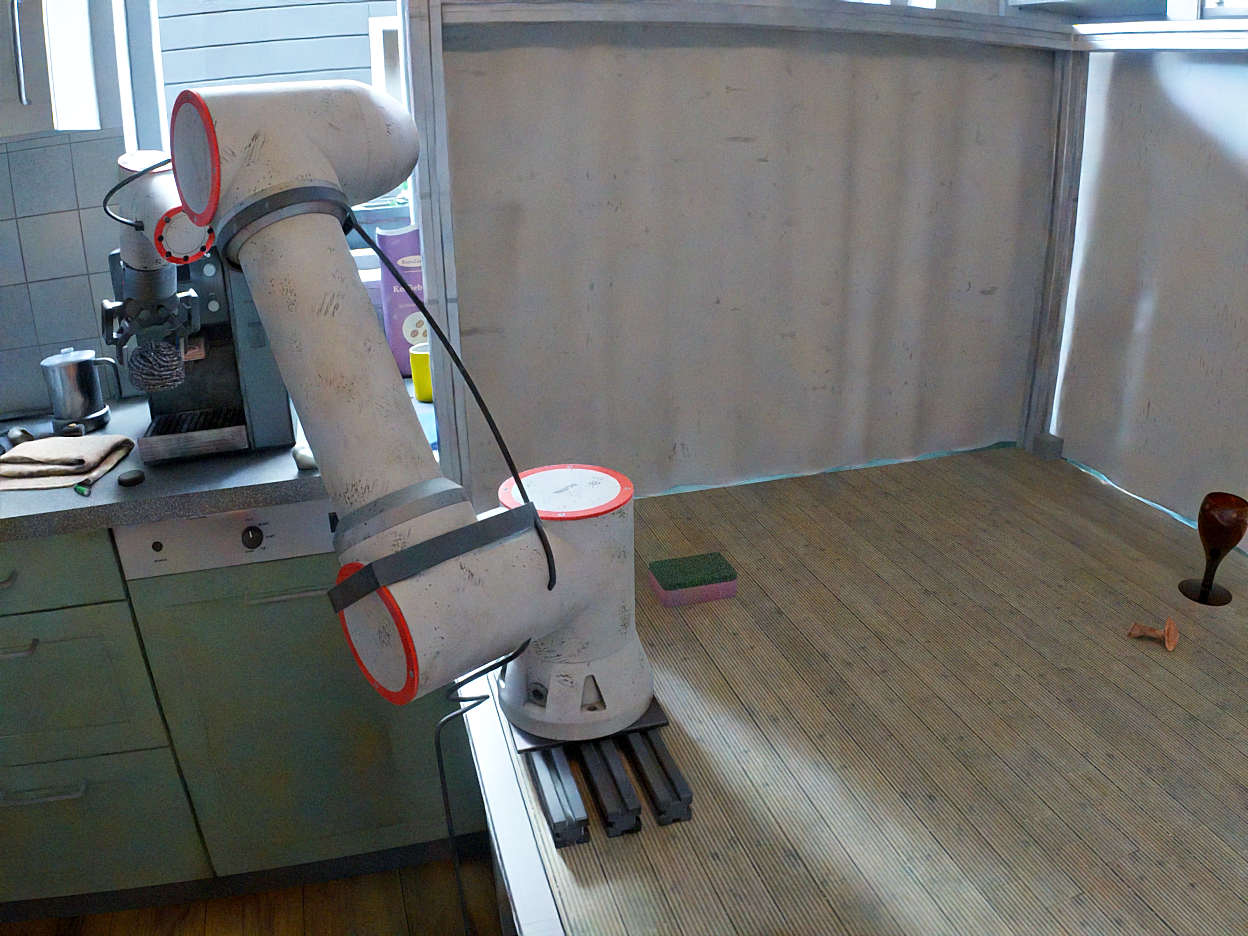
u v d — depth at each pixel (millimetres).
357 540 672
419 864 1774
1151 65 1193
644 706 830
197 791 1494
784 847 714
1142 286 1289
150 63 1658
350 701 1522
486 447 1312
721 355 1347
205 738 1461
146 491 1284
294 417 1459
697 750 835
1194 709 843
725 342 1339
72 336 1685
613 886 681
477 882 1733
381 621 662
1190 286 1194
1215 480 1205
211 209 700
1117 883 646
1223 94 1074
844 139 1282
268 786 1533
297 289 691
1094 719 844
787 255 1331
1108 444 1411
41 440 1424
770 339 1366
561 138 1181
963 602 1070
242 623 1413
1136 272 1302
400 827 1649
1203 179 1136
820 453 1453
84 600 1318
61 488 1301
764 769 807
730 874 689
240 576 1385
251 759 1504
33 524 1216
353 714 1533
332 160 742
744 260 1301
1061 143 1338
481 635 681
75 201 1599
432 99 1071
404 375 1802
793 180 1292
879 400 1474
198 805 1504
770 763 814
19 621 1294
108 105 1563
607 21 1087
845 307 1390
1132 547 1185
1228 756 771
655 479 1386
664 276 1285
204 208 711
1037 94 1344
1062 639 983
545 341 1274
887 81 1270
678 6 1110
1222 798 719
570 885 682
